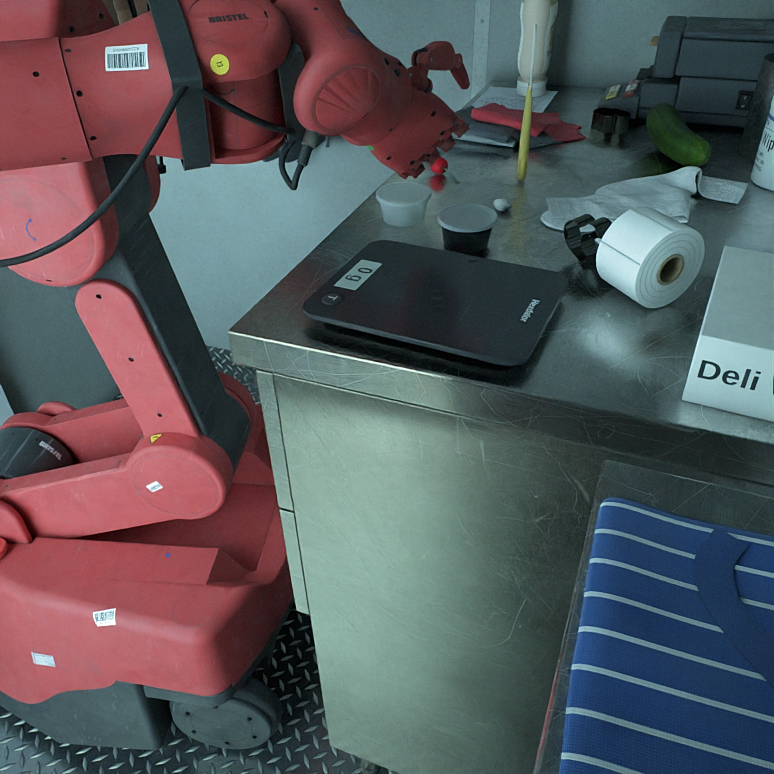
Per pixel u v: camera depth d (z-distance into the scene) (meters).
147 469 1.042
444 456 0.648
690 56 1.047
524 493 0.637
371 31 1.399
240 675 1.100
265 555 1.174
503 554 0.695
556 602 0.707
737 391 0.533
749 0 1.145
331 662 0.953
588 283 0.713
